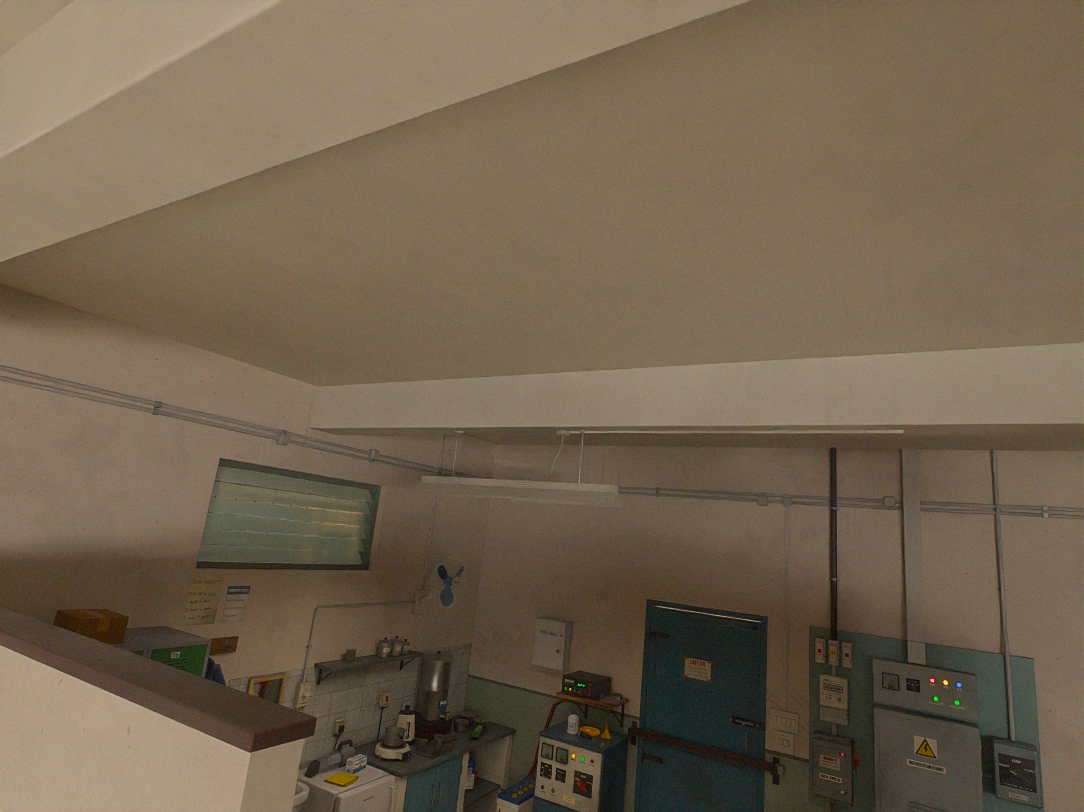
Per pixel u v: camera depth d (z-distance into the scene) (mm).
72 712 1208
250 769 941
